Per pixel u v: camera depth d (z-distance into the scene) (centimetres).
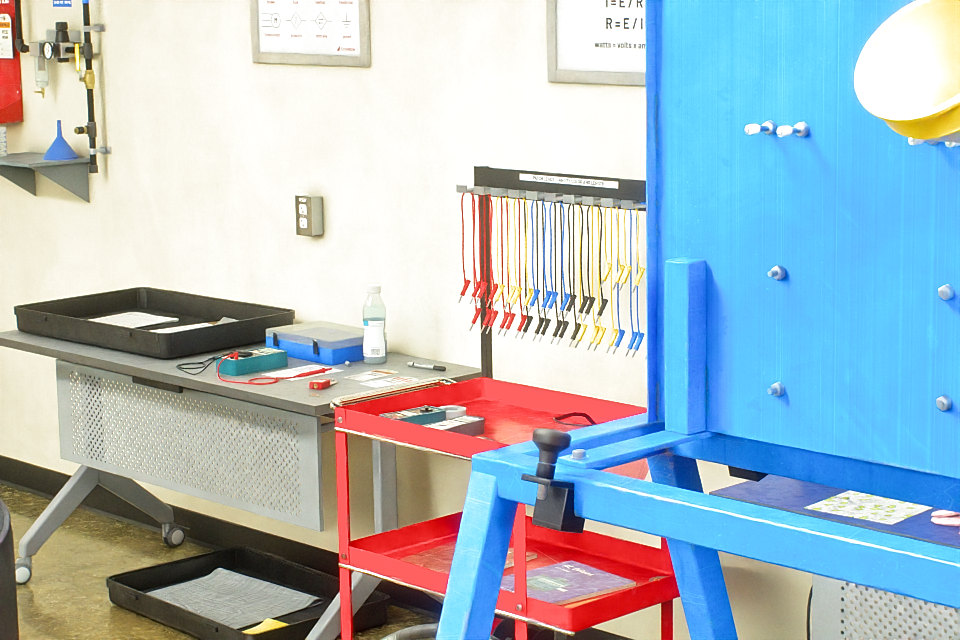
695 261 173.9
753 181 170.3
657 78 176.2
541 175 471.3
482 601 170.9
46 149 702.7
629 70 510.7
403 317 583.5
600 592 444.2
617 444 172.9
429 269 573.2
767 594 501.7
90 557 654.9
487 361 492.8
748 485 428.9
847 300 165.1
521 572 426.6
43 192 707.5
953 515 400.3
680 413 175.8
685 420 175.5
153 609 587.2
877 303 163.1
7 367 739.0
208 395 566.8
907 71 148.0
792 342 169.6
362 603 540.6
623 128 515.5
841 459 171.3
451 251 565.9
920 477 165.9
